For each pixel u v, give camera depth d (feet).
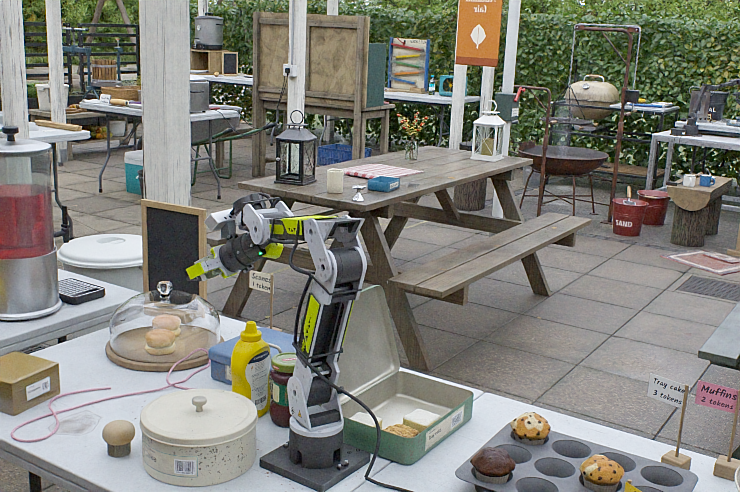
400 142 36.065
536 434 5.120
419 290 11.755
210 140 22.949
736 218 24.113
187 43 7.583
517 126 30.880
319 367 5.358
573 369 12.951
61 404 5.634
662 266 18.845
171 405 5.009
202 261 5.252
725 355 9.705
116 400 5.726
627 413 11.545
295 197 12.638
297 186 13.073
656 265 18.904
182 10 7.467
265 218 5.048
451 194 25.712
